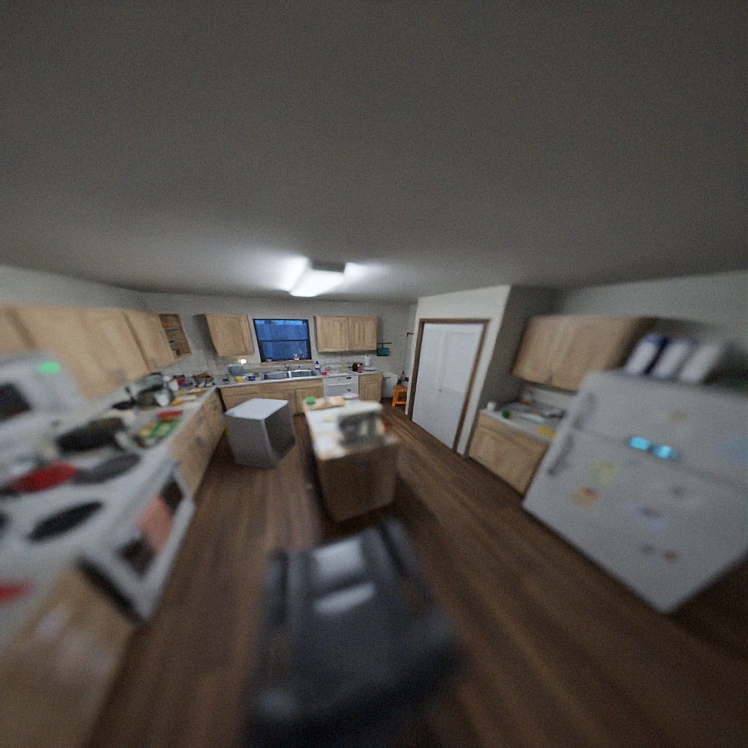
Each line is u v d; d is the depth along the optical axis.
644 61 0.238
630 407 1.135
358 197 0.512
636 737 0.830
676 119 0.304
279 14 0.205
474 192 0.485
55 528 0.891
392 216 0.603
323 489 1.828
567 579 1.338
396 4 0.198
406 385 4.595
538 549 1.512
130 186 0.482
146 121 0.320
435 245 0.831
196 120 0.317
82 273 1.497
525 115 0.302
